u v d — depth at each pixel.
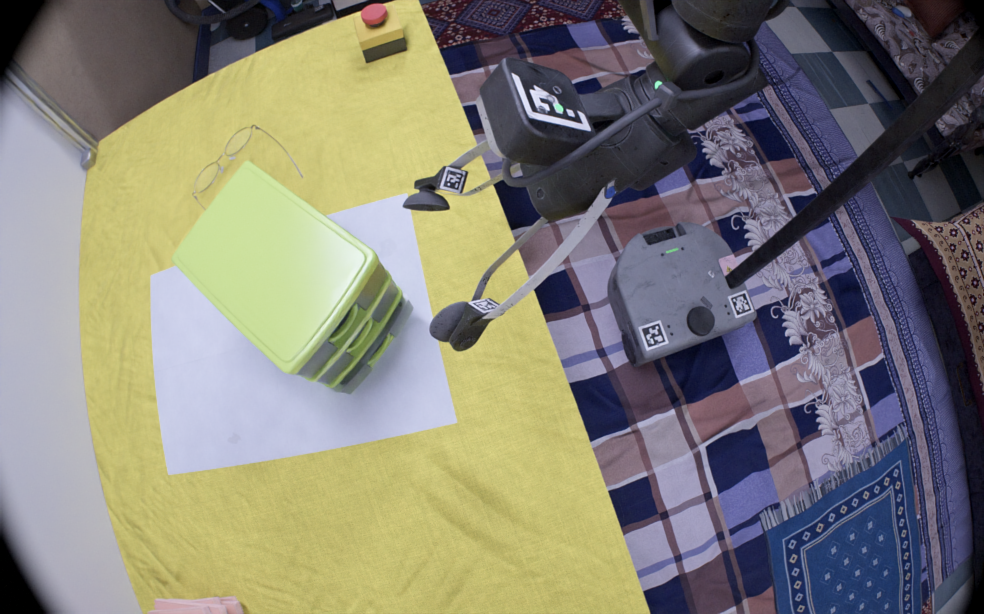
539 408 0.569
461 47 1.615
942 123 1.221
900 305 1.366
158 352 0.586
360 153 0.658
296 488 0.543
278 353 0.407
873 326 1.345
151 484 0.537
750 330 1.349
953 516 1.145
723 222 1.436
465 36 1.638
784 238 0.914
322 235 0.435
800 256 1.409
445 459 0.554
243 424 0.562
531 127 0.216
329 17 1.677
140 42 1.085
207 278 0.426
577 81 1.574
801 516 1.200
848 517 1.184
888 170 1.512
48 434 0.448
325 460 0.553
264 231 0.437
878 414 1.269
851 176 0.656
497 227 0.626
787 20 1.714
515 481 0.547
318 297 0.420
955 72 0.358
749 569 1.166
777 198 1.461
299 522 0.532
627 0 0.233
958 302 1.109
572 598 0.509
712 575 1.168
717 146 1.509
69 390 0.529
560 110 0.233
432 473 0.550
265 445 0.556
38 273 0.505
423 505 0.540
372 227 0.628
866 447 1.243
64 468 0.459
